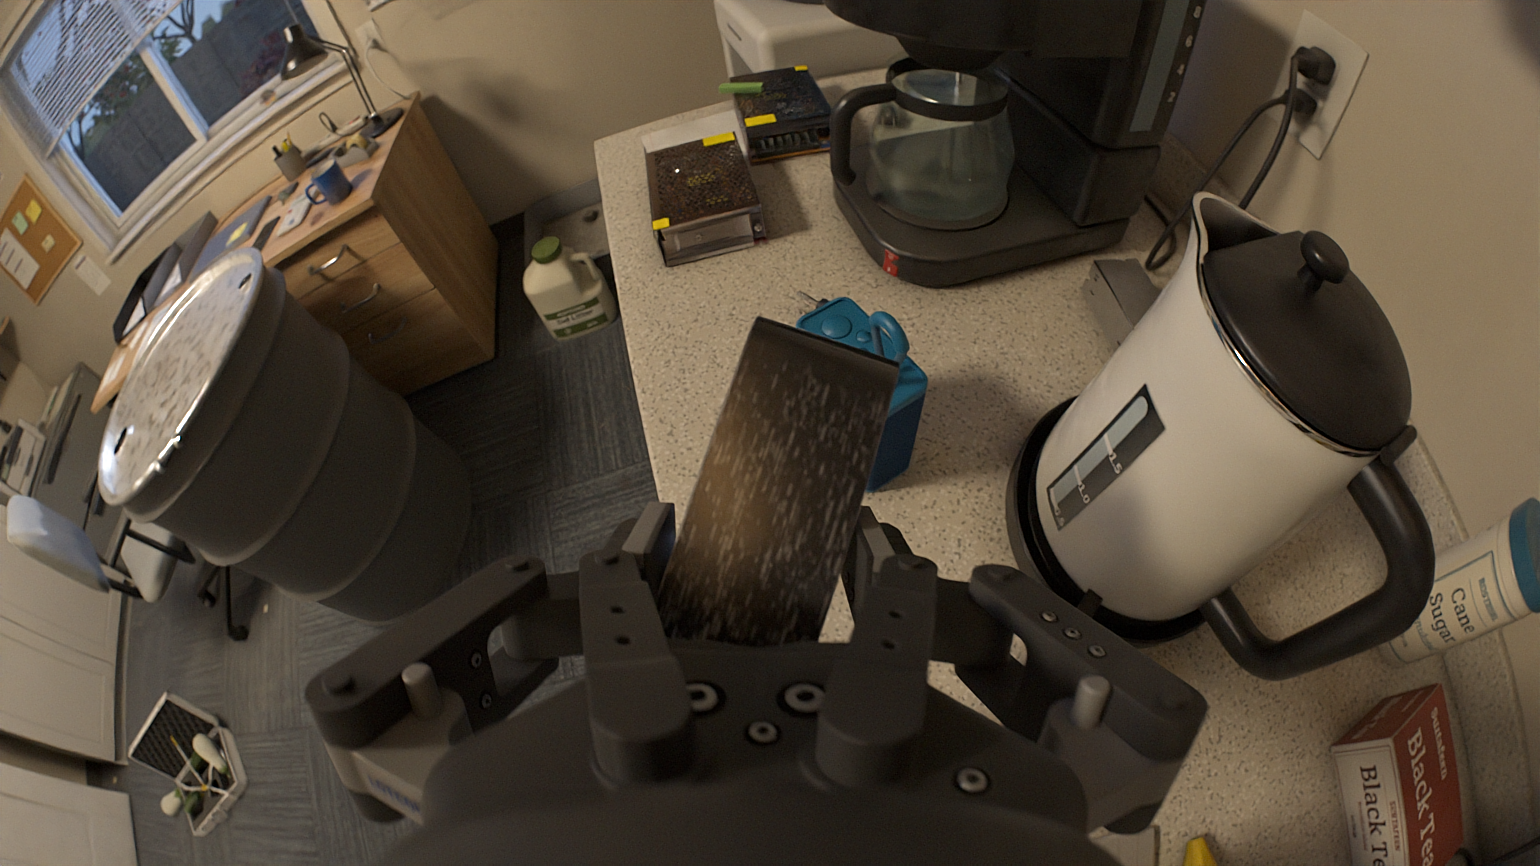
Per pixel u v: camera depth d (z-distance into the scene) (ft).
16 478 2.726
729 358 1.438
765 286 1.548
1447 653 0.688
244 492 2.475
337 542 3.273
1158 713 0.200
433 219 4.539
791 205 1.714
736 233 1.600
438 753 0.204
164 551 3.029
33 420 3.614
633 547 0.401
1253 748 0.799
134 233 3.613
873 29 0.937
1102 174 1.207
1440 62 0.403
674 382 1.422
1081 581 0.939
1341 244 0.963
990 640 0.345
